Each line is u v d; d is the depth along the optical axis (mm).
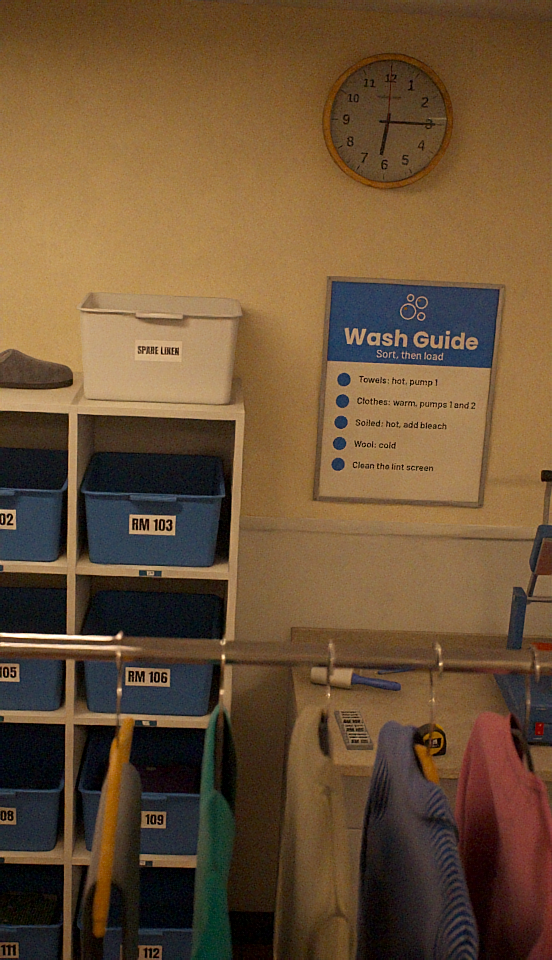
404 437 3072
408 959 1343
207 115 2858
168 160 2881
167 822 2895
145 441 3044
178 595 3122
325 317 2982
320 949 1192
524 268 2979
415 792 1340
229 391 2694
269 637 3197
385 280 2965
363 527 3119
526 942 1306
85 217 2907
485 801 1537
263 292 2969
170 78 2834
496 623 3212
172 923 3258
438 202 2930
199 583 3146
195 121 2861
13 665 2777
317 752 1332
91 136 2860
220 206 2913
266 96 2853
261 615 3180
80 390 2777
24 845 2902
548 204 2942
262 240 2937
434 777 1338
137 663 2786
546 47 2849
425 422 3064
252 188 2905
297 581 3160
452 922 1193
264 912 3407
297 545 3135
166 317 2608
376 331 3000
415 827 1344
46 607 3116
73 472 2652
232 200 2910
